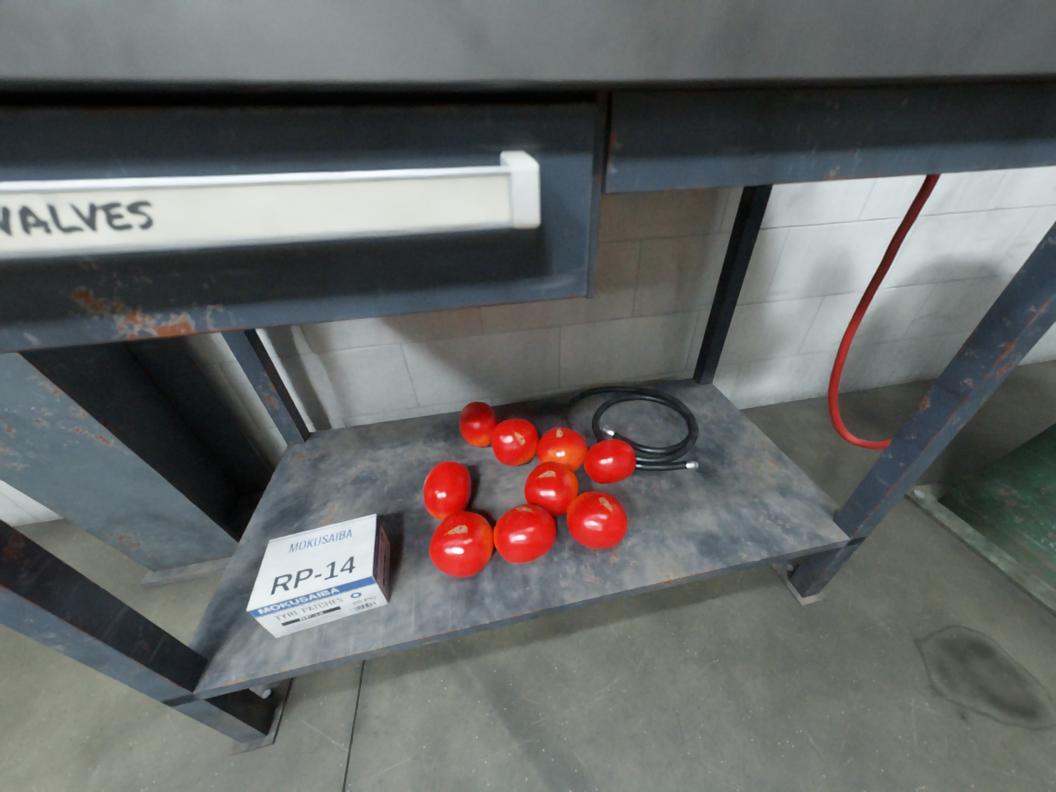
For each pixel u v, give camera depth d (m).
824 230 0.985
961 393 0.489
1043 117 0.289
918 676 0.694
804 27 0.195
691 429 0.872
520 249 0.259
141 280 0.224
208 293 0.235
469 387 1.038
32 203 0.166
